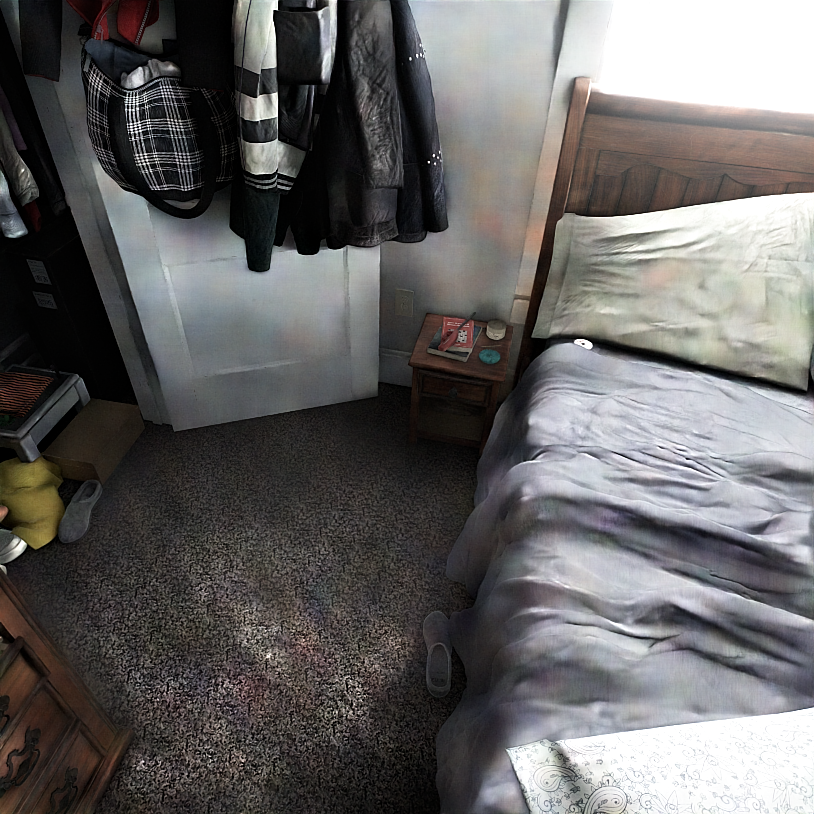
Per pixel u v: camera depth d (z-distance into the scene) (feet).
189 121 4.650
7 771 3.533
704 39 5.195
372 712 5.129
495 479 5.595
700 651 3.359
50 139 5.369
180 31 4.212
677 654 3.368
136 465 7.099
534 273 6.825
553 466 4.405
